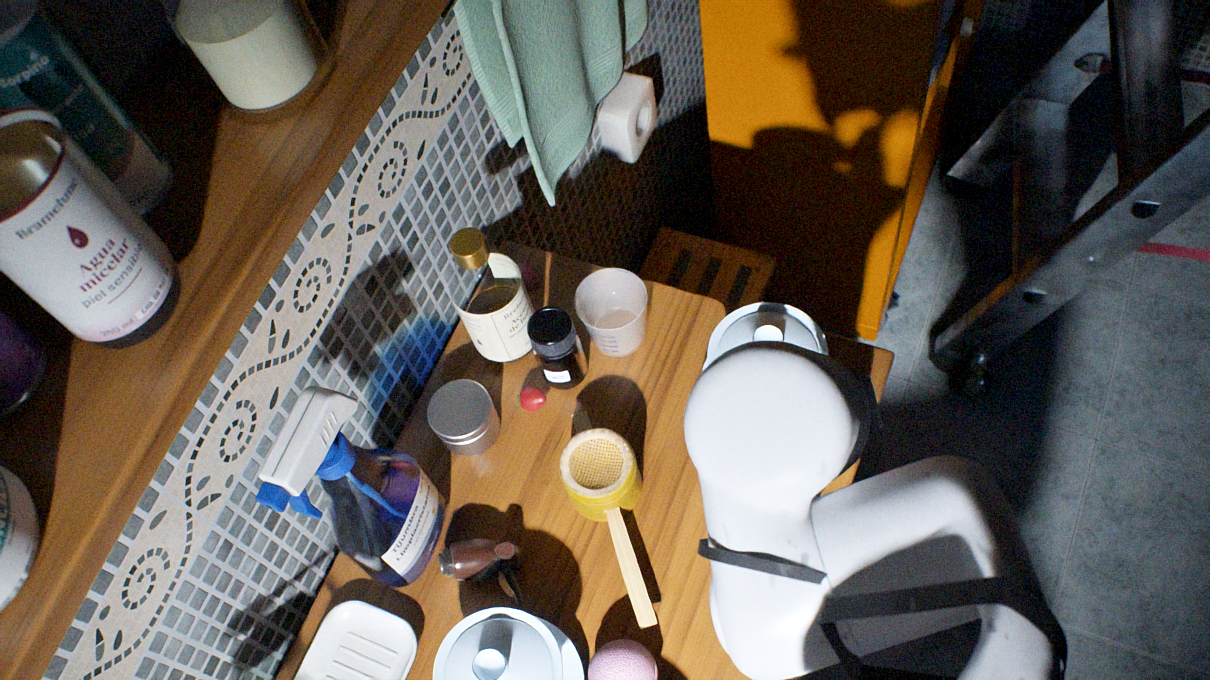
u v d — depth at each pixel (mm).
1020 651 350
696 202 1696
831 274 1546
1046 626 363
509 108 839
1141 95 1302
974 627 1565
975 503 397
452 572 816
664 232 1453
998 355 1750
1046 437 1678
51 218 362
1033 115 1600
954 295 1809
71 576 407
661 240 1448
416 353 944
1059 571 1584
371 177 778
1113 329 1744
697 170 1640
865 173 1303
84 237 380
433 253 913
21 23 373
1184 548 1571
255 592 808
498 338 875
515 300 845
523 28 765
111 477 420
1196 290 1756
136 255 410
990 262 1828
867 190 1333
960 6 1416
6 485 394
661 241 1448
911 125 1189
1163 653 1509
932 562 405
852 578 416
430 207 880
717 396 432
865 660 1566
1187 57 1901
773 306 842
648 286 946
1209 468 1620
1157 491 1616
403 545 790
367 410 891
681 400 894
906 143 1221
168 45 531
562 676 737
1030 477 1653
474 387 875
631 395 902
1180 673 1493
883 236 1408
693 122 1535
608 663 757
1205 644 1506
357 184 764
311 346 777
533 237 1112
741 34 1166
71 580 407
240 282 456
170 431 441
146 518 653
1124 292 1771
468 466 893
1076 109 1951
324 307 777
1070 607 1558
